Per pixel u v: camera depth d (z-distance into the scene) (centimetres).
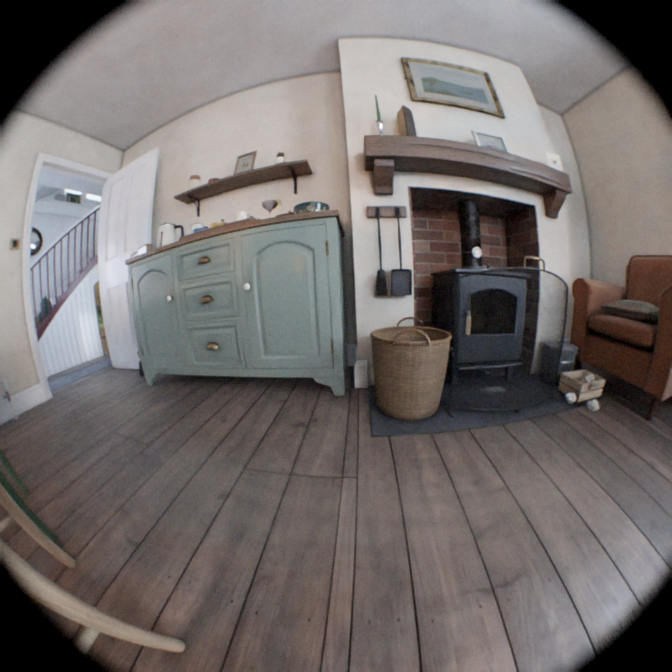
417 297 140.0
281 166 110.9
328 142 118.7
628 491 21.9
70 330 159.3
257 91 106.0
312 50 74.5
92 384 117.2
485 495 44.1
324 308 101.5
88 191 143.6
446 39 53.1
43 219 114.5
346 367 147.5
